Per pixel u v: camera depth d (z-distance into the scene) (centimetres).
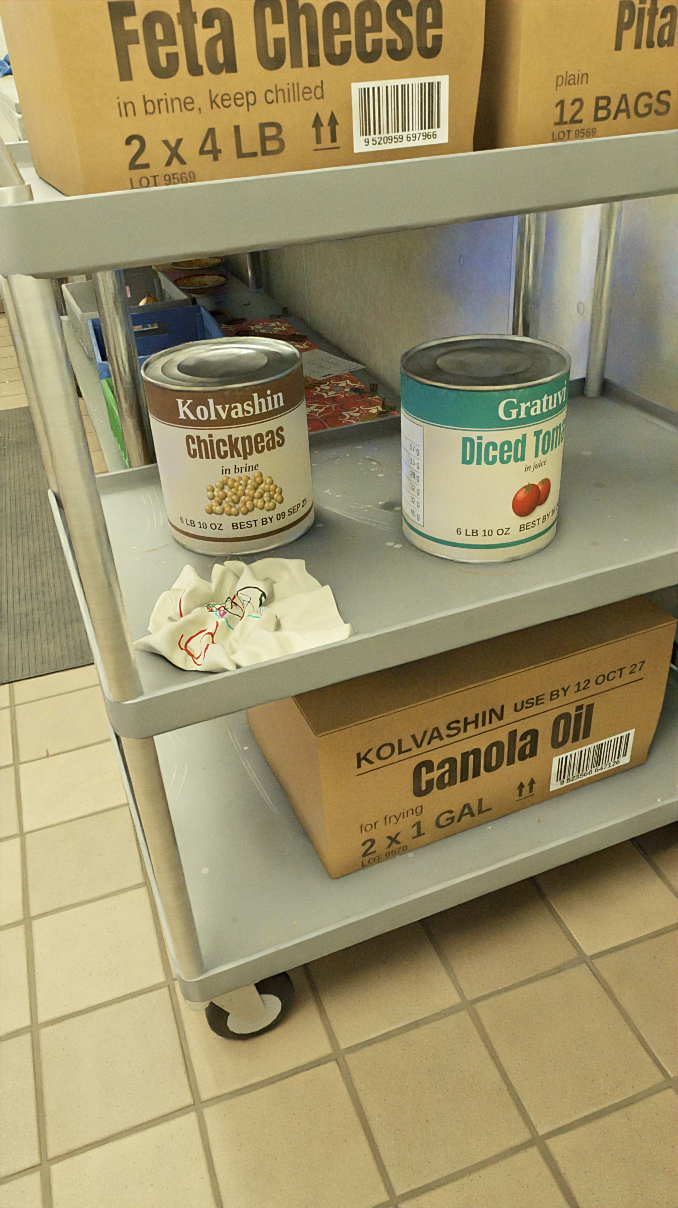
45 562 193.4
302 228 54.3
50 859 122.4
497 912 111.0
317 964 106.2
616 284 125.6
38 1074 96.8
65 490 57.5
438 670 93.0
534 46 64.0
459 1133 89.0
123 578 87.0
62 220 49.2
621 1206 82.7
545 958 105.2
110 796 132.2
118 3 52.6
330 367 217.9
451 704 90.7
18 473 235.9
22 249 49.2
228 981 87.8
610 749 105.1
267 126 59.2
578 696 98.0
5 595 182.4
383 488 101.0
